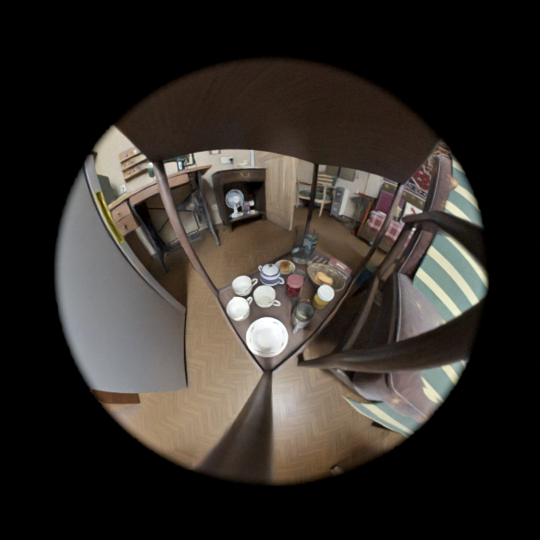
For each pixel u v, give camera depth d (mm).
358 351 111
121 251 160
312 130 90
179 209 812
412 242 175
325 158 246
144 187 311
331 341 426
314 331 364
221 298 471
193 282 692
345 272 500
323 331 467
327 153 192
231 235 1175
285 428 153
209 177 897
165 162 371
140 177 374
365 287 431
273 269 469
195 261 317
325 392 258
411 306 119
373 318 471
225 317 387
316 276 539
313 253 709
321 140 121
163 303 349
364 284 433
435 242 95
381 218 796
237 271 769
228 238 1127
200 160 696
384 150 60
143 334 185
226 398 246
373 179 984
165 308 352
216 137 102
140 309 210
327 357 190
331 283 504
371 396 60
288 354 311
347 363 116
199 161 697
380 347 75
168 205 174
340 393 238
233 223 1454
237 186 1160
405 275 204
